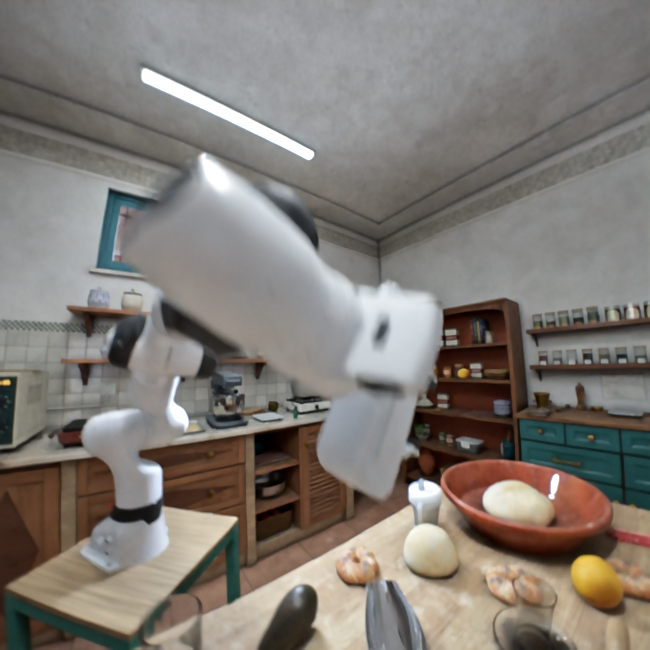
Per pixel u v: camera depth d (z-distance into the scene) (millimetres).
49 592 459
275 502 1649
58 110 1404
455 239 2596
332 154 2000
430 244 2838
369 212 2854
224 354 194
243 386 2169
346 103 1562
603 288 1647
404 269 3118
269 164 2085
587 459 1369
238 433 1491
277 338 156
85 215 1610
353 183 2361
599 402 1628
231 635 353
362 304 186
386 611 367
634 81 1289
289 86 1438
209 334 178
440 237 2739
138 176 1831
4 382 990
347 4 1046
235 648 333
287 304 144
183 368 511
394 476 228
